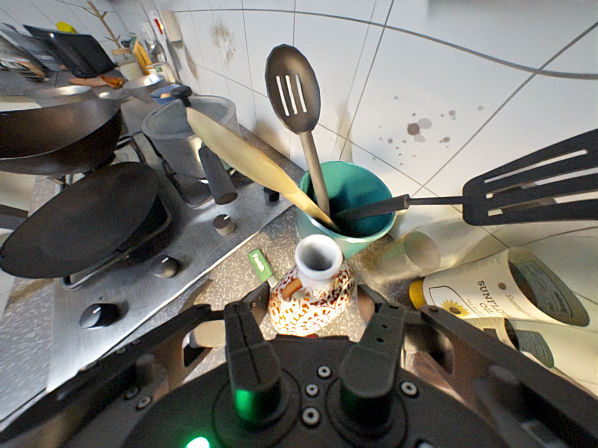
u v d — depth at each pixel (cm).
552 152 7.6
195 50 44.1
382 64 16.7
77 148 22.4
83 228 21.4
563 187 6.4
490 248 18.8
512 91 10.6
